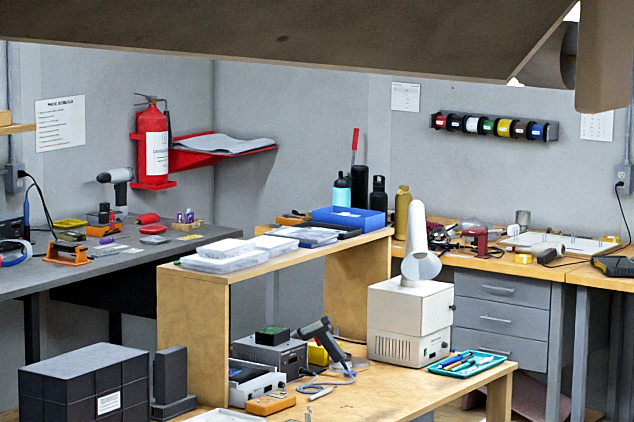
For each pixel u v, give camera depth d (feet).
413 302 17.201
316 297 25.974
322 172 25.487
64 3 2.412
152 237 22.582
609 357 23.252
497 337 21.994
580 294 21.227
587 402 23.829
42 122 23.168
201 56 2.195
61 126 23.495
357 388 16.671
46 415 13.363
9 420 22.720
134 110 24.761
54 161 23.494
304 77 25.341
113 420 13.729
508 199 23.896
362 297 18.285
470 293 22.086
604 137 22.922
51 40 2.323
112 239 22.375
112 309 22.741
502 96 23.645
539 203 23.648
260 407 15.713
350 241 17.286
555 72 2.162
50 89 23.223
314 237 17.007
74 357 13.765
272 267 16.183
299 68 25.359
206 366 15.937
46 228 23.177
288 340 16.885
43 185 23.378
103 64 24.054
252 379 16.228
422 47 2.074
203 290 15.786
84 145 23.963
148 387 14.036
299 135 25.584
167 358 15.483
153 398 15.764
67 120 23.580
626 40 2.168
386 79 24.589
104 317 24.860
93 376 13.443
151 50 2.235
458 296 22.192
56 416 13.307
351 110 25.009
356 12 2.189
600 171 23.066
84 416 13.420
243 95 25.997
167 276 15.986
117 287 22.621
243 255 16.120
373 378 17.014
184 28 2.262
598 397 23.722
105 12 2.357
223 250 15.913
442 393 16.563
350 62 2.083
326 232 17.257
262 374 16.363
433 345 17.503
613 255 21.593
